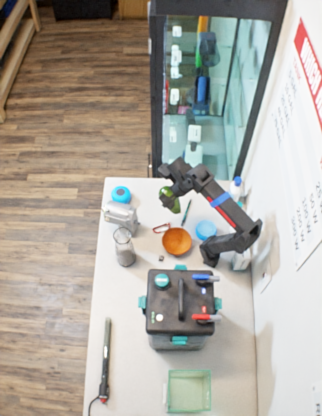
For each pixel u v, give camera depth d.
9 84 3.269
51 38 3.739
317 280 0.859
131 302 1.484
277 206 1.220
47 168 2.896
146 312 1.159
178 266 1.262
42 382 2.124
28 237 2.604
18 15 3.264
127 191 1.676
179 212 1.463
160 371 1.353
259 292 1.410
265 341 1.278
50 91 3.322
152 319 1.142
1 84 3.213
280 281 1.154
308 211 0.925
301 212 0.976
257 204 1.498
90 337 1.410
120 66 3.492
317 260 0.866
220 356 1.383
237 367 1.362
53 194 2.780
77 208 2.725
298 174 1.004
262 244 1.400
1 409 2.022
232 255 1.590
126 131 3.085
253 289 1.510
